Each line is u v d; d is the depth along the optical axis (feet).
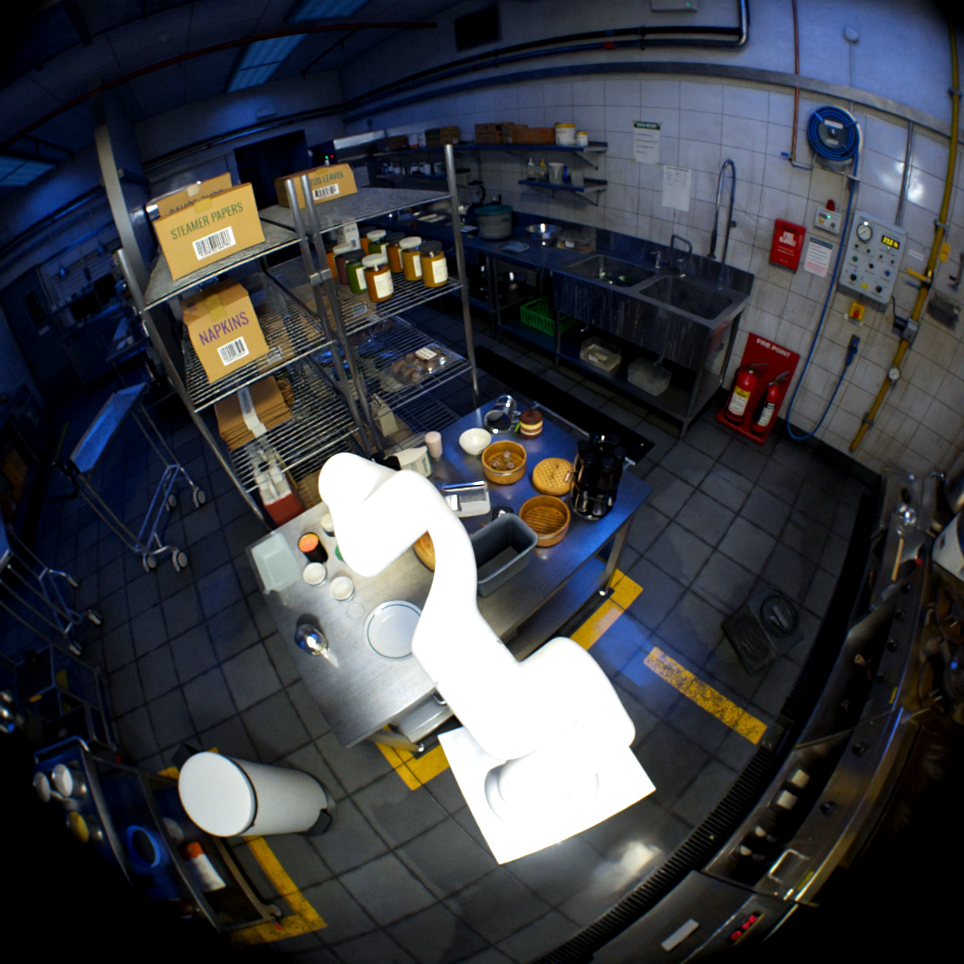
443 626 1.128
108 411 5.592
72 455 4.538
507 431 4.947
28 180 6.780
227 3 4.497
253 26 6.399
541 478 4.258
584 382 10.050
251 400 4.472
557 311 9.363
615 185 8.694
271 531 4.094
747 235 6.788
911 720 1.252
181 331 11.307
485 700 0.970
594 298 8.243
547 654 1.107
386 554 1.393
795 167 5.250
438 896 2.154
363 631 3.027
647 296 7.925
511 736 0.898
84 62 3.233
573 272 8.489
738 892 1.003
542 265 8.921
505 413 4.794
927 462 4.893
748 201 6.401
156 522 6.007
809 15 3.163
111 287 19.540
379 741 2.857
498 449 4.656
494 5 7.733
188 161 12.853
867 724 1.705
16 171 5.168
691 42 5.135
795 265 6.058
